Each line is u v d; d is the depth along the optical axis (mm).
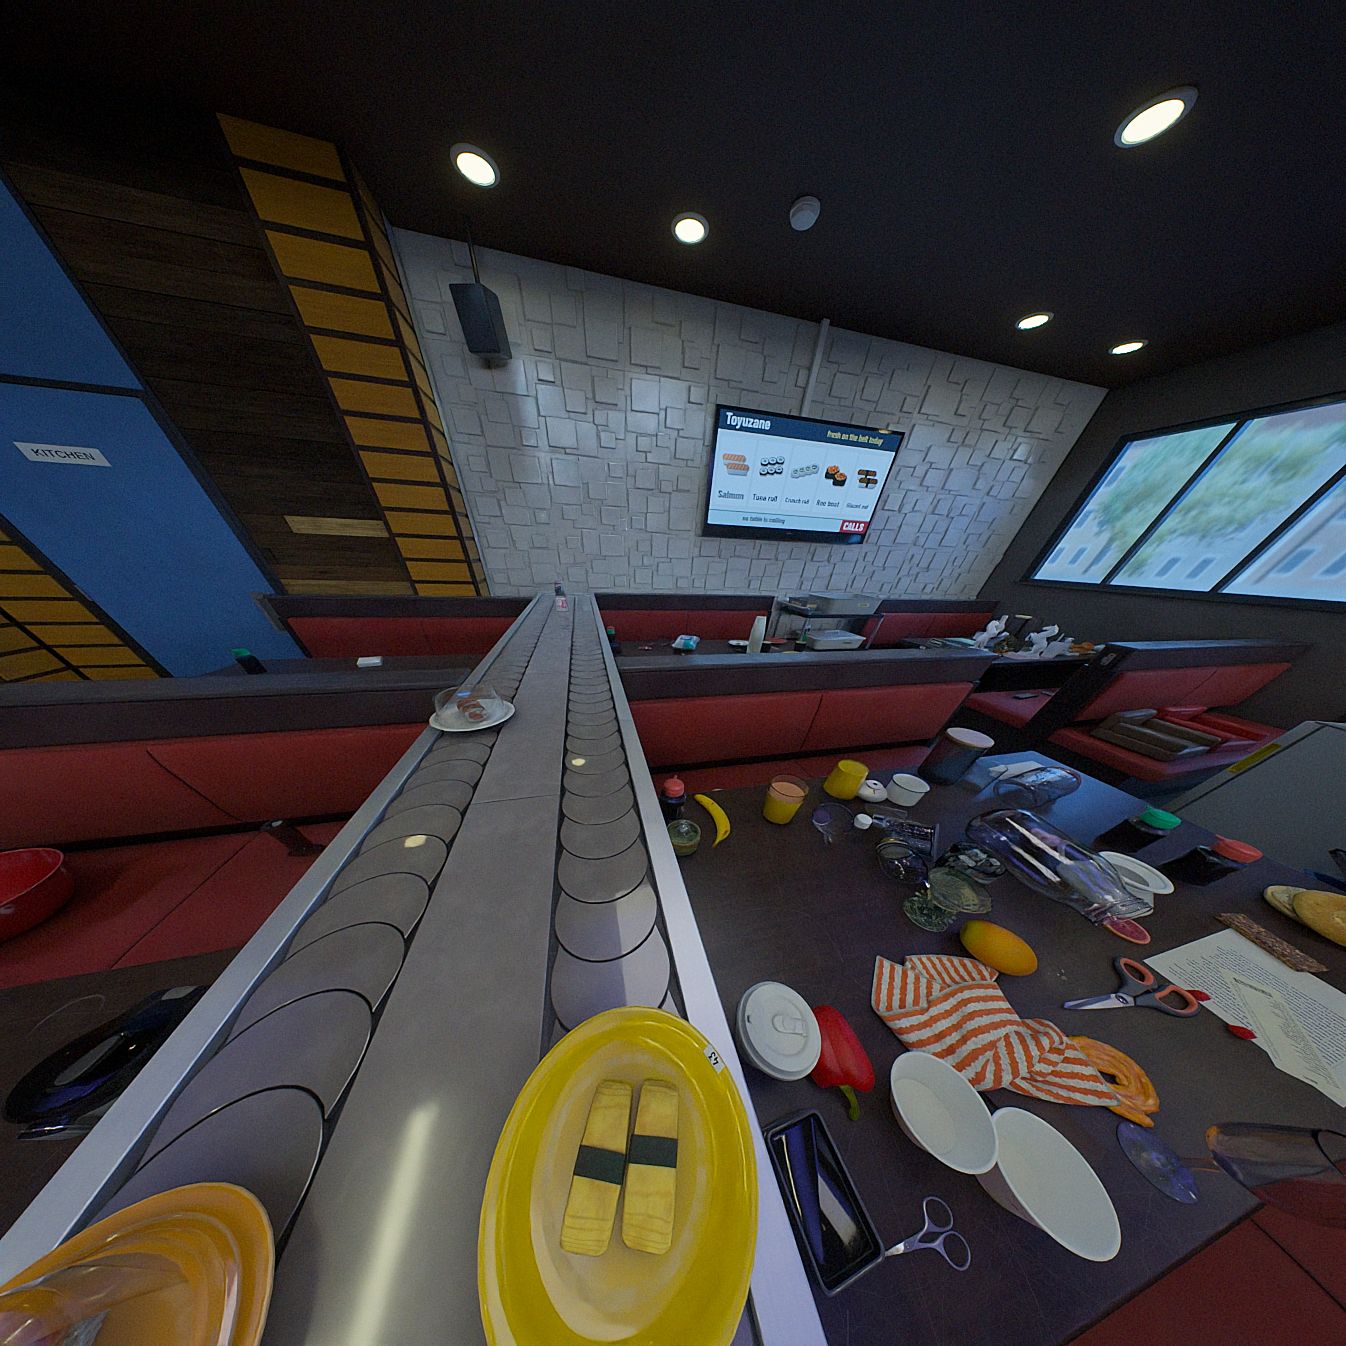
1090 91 951
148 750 761
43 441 1434
